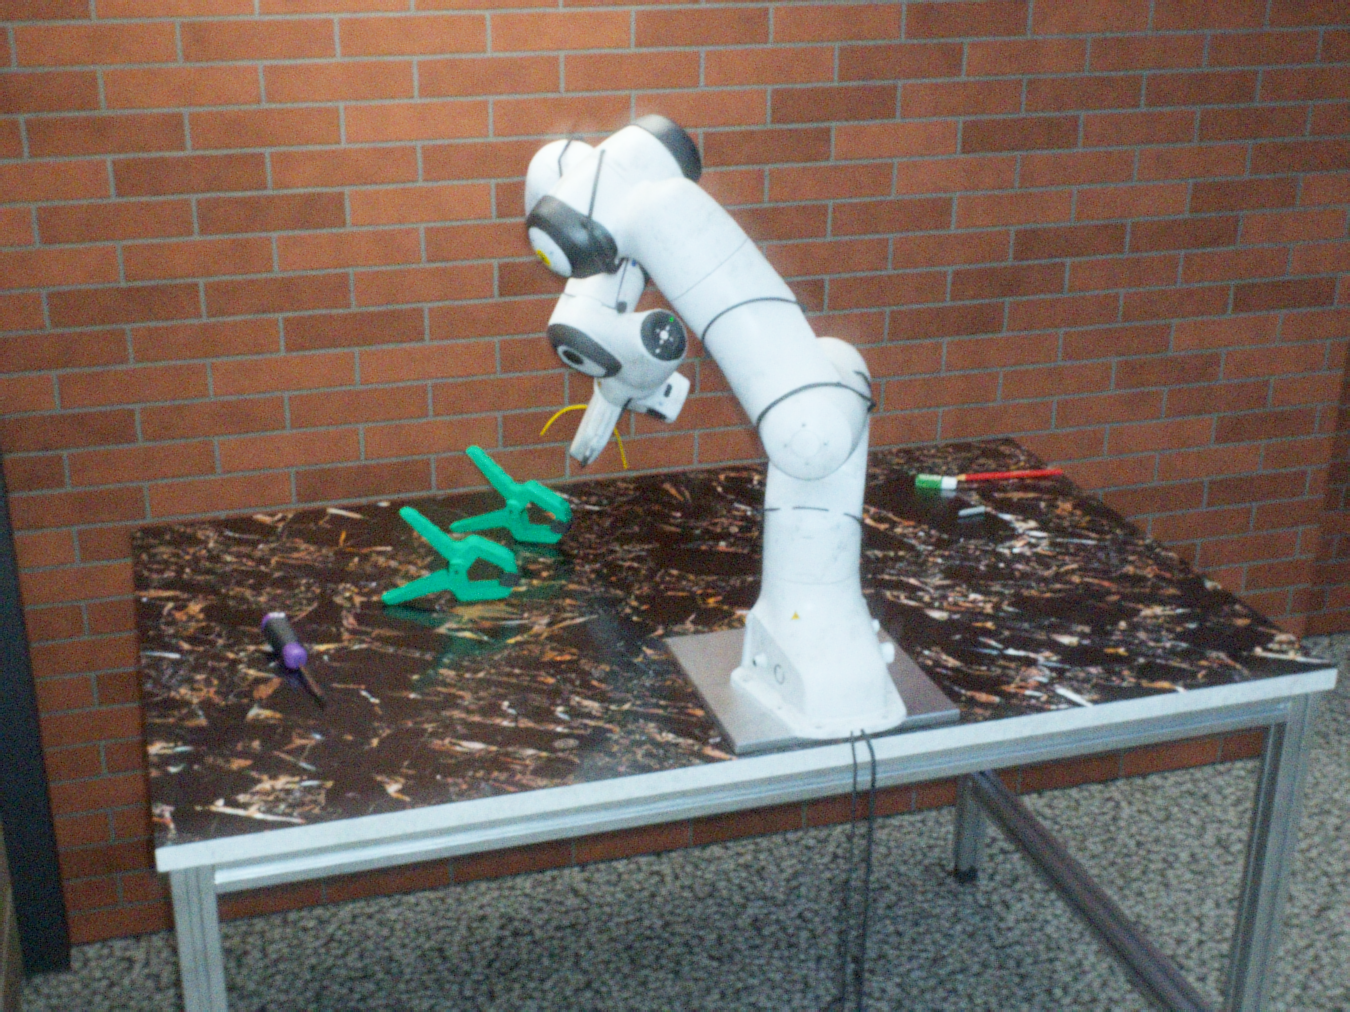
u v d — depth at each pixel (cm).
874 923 304.9
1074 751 209.2
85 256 256.5
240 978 289.3
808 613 200.3
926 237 294.2
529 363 282.1
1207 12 294.1
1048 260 302.4
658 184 190.9
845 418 186.5
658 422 292.3
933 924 304.8
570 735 198.8
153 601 230.1
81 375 262.5
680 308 192.7
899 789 334.2
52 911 285.0
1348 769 354.2
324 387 273.8
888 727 198.2
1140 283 309.3
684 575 239.2
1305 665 216.3
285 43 253.8
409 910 307.1
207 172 257.2
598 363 233.8
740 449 298.5
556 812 190.7
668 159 196.7
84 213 254.3
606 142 198.3
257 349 268.7
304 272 266.5
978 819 311.8
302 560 242.6
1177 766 352.1
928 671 213.9
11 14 242.2
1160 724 212.9
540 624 224.9
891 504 263.5
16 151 248.7
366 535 250.9
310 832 181.4
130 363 263.9
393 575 238.3
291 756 194.0
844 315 295.0
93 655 278.7
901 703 201.7
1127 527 256.1
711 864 321.0
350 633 222.0
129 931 298.2
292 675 211.5
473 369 279.7
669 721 202.0
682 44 270.5
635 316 232.0
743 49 273.6
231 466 274.1
